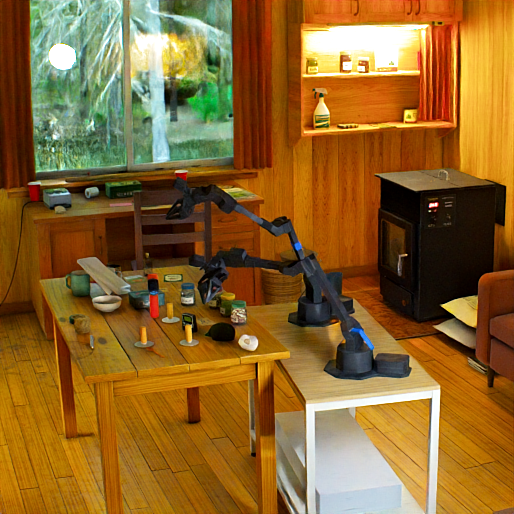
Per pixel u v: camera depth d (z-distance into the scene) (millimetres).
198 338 3952
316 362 3861
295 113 6854
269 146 6885
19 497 4172
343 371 3739
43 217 5886
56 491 4244
